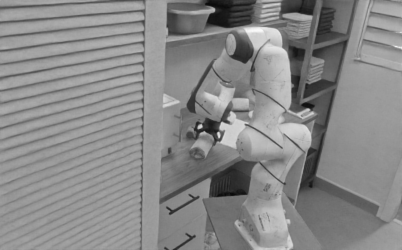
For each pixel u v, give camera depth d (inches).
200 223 70.93
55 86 32.87
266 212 50.43
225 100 61.51
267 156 46.92
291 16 95.60
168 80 82.55
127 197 44.60
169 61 80.79
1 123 30.50
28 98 31.71
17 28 28.92
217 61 56.18
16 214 34.48
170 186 61.00
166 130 64.97
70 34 32.31
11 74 29.71
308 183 129.45
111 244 45.25
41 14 29.81
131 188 44.55
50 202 36.65
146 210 47.70
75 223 40.03
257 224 50.08
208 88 93.82
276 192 50.12
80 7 32.18
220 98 61.48
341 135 117.14
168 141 66.36
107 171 40.71
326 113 118.53
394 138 106.73
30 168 33.92
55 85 32.88
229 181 117.57
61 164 36.36
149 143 43.85
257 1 83.72
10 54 29.29
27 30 29.45
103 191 41.59
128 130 41.29
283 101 46.43
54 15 30.60
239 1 76.68
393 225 113.11
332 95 114.69
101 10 33.54
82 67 34.28
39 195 35.56
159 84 41.75
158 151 45.49
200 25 71.21
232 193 109.47
